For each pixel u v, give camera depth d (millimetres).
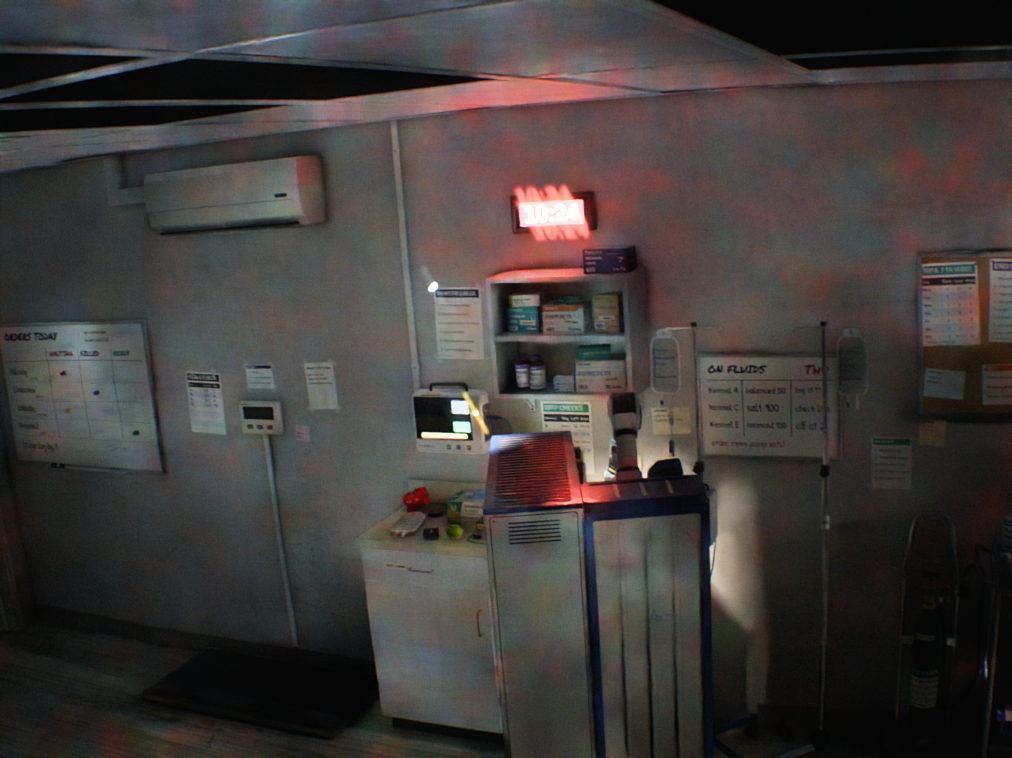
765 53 2305
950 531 3726
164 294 5031
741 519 4178
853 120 3710
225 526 5178
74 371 5348
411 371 4599
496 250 4338
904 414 3853
